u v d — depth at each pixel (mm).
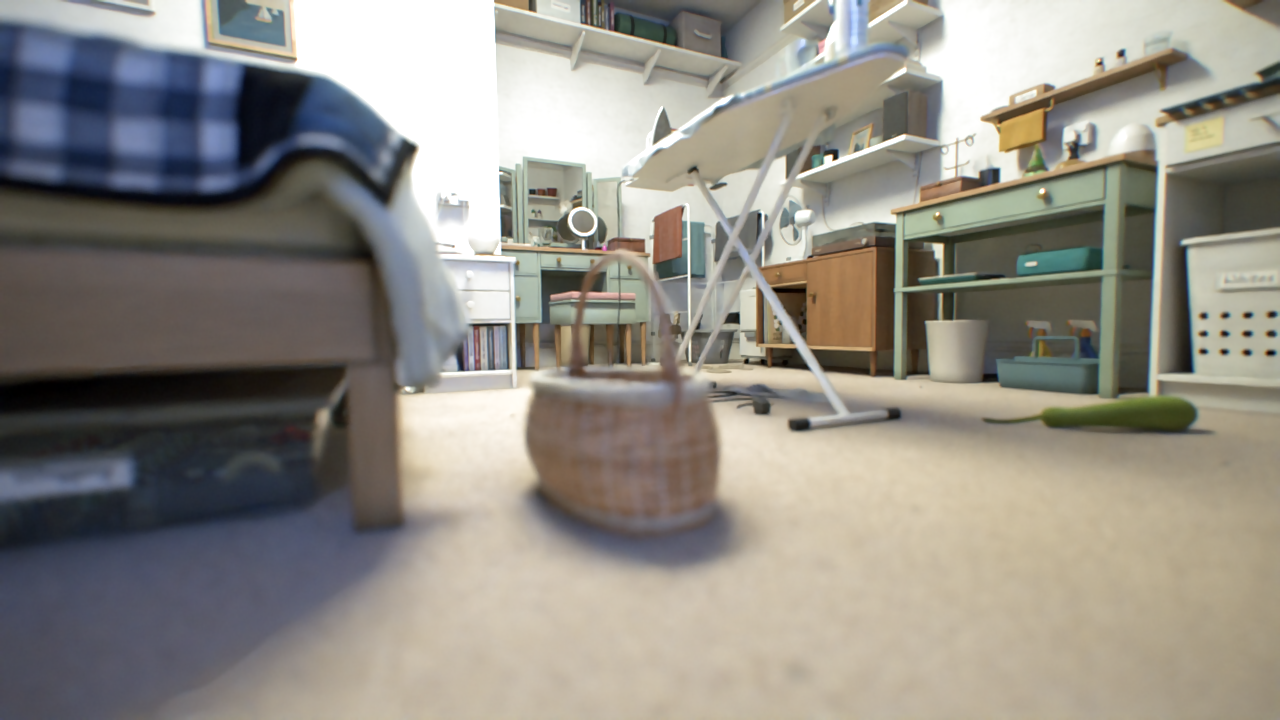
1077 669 398
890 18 2686
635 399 656
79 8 2040
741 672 398
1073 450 1076
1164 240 1651
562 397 717
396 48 2497
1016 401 1759
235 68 604
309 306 647
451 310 794
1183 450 1065
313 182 594
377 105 2474
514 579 552
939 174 2728
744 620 468
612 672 400
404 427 1445
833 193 3357
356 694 381
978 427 1327
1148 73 1994
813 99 1435
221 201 584
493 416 1607
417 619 479
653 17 4081
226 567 594
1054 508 742
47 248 570
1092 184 1809
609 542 644
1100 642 431
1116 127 2082
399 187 678
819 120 1498
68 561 619
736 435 1270
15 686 400
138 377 1135
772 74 3824
